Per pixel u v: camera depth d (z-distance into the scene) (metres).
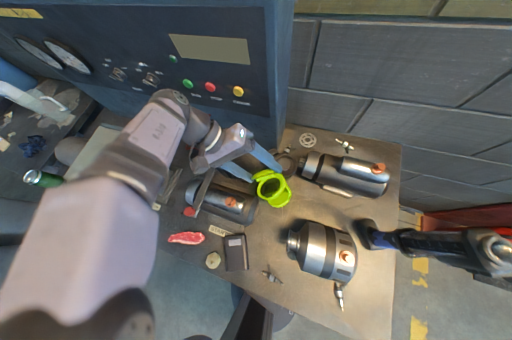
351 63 0.427
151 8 0.295
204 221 0.643
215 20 0.279
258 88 0.389
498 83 0.367
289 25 0.332
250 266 0.566
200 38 0.318
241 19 0.264
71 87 1.079
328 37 0.390
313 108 0.614
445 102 0.441
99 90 0.690
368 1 0.315
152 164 0.172
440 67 0.374
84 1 0.328
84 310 0.092
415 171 0.778
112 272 0.109
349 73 0.452
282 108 0.518
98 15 0.346
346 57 0.418
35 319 0.088
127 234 0.126
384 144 0.645
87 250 0.103
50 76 1.126
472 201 0.851
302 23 0.382
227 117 0.558
